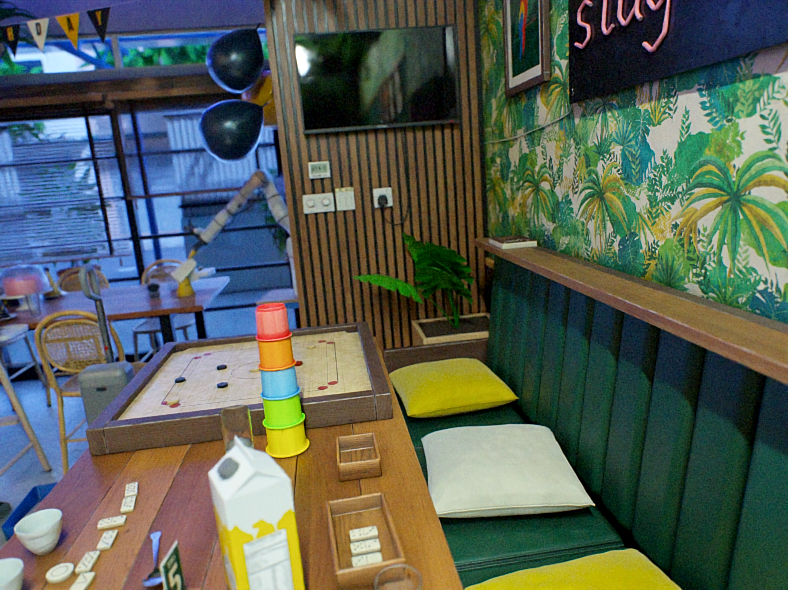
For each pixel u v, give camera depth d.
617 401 1.416
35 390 4.194
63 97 3.966
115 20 4.004
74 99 3.976
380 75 2.582
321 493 1.136
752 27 0.999
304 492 1.145
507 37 2.250
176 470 1.277
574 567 1.125
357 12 2.582
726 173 1.140
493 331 2.425
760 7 0.977
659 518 1.236
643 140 1.417
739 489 1.025
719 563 1.063
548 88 1.952
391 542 0.958
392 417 1.451
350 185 2.742
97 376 2.353
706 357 1.101
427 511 1.047
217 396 1.565
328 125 2.601
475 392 2.097
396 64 2.580
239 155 2.655
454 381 2.135
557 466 1.513
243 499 0.740
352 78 2.571
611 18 1.454
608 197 1.620
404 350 2.503
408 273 2.853
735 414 1.019
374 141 2.699
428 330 2.721
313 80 2.553
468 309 2.930
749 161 1.076
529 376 2.006
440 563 0.907
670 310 1.134
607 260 1.665
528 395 2.013
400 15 2.595
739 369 1.009
